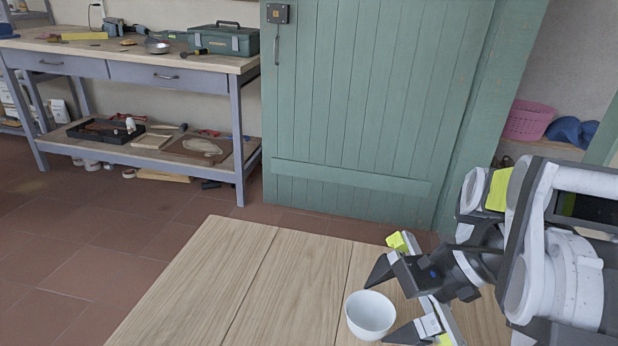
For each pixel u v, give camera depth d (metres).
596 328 0.180
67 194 2.218
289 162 2.040
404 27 1.580
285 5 1.602
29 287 1.582
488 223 0.404
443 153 1.831
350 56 1.692
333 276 0.595
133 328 0.489
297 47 1.724
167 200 2.225
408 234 0.497
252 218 2.116
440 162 1.859
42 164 2.404
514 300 0.216
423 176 1.920
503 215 0.352
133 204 2.168
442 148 1.819
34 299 1.528
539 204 0.224
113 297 1.562
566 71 1.978
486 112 1.702
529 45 1.526
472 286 0.416
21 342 1.356
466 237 0.455
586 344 0.171
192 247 0.636
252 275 0.586
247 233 0.679
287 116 1.917
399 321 0.525
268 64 1.797
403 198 2.019
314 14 1.634
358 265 0.622
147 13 2.328
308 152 1.999
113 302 1.539
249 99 2.476
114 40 2.083
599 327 0.179
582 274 0.186
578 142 1.945
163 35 2.173
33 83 2.412
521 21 1.490
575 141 1.921
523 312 0.205
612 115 0.676
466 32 1.538
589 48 1.901
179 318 0.507
